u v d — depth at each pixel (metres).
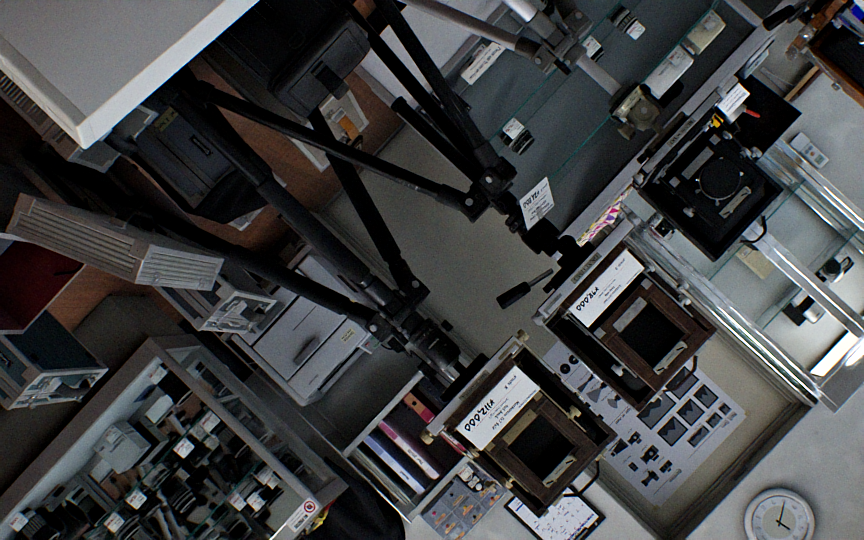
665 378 2.428
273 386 5.393
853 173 5.191
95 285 3.874
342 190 5.653
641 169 2.545
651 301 2.445
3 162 2.725
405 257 5.620
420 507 4.967
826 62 2.729
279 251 5.410
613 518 5.236
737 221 2.739
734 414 5.457
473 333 5.579
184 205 2.706
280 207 2.392
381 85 3.973
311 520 3.937
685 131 2.526
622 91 2.632
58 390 2.823
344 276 5.027
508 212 2.519
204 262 2.604
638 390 2.627
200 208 2.684
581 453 2.411
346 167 2.613
